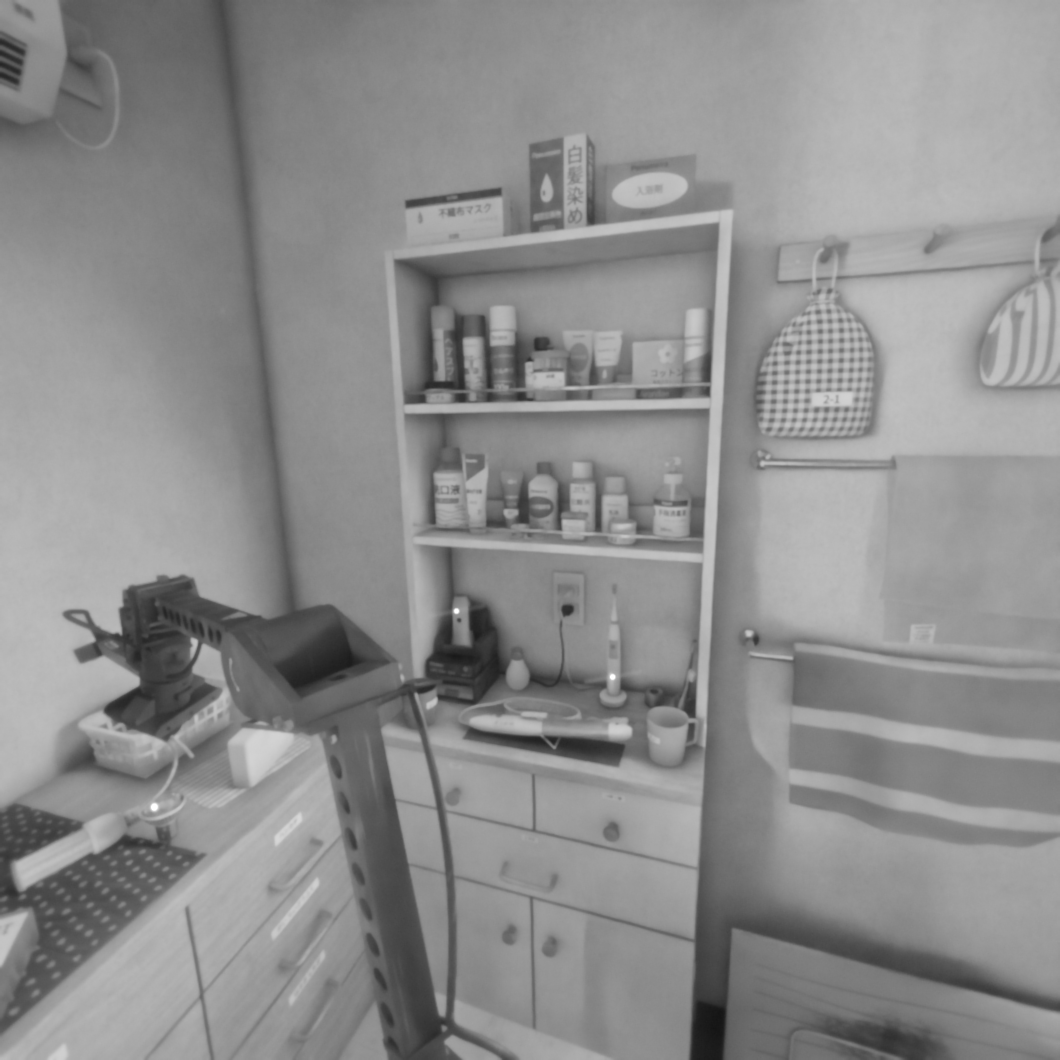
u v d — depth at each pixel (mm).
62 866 823
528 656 1406
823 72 984
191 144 1248
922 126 957
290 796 984
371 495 1454
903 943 1257
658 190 966
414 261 1123
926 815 1061
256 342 1445
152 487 1198
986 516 959
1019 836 1020
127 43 1109
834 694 1075
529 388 1081
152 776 1041
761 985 1265
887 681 1046
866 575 1126
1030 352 916
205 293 1297
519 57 1131
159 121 1177
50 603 1025
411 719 1185
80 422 1058
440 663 1283
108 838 857
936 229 915
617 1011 1144
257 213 1390
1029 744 993
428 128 1217
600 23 1075
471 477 1223
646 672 1316
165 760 1066
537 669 1406
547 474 1216
